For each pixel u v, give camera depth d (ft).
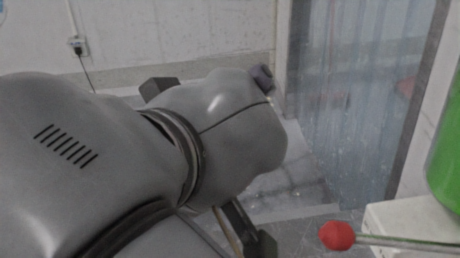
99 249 0.430
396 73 9.860
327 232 1.564
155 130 0.653
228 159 0.815
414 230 1.921
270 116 0.856
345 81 9.750
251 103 0.822
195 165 0.728
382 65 9.672
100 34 8.138
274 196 7.092
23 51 8.081
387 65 9.695
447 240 1.873
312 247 2.881
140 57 8.557
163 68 8.763
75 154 0.454
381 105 9.136
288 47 7.912
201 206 0.835
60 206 0.415
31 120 0.465
